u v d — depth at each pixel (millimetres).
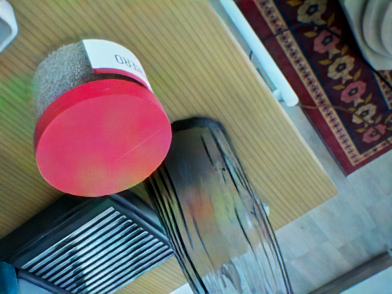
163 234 533
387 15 1461
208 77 438
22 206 496
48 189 488
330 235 2473
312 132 1928
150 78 425
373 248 2661
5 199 484
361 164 2125
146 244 524
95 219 478
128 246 523
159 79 428
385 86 1837
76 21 375
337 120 1904
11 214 500
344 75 1754
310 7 1530
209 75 437
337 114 1881
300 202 597
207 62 427
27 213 504
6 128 427
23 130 433
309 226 2374
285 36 1583
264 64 631
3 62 384
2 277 492
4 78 394
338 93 1807
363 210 2385
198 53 419
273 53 1618
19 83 400
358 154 2074
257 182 553
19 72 393
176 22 394
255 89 460
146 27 391
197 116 466
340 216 2376
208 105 460
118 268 543
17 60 386
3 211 495
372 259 2730
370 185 2257
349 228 2468
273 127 499
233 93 457
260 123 491
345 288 2747
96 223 486
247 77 448
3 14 333
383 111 1928
